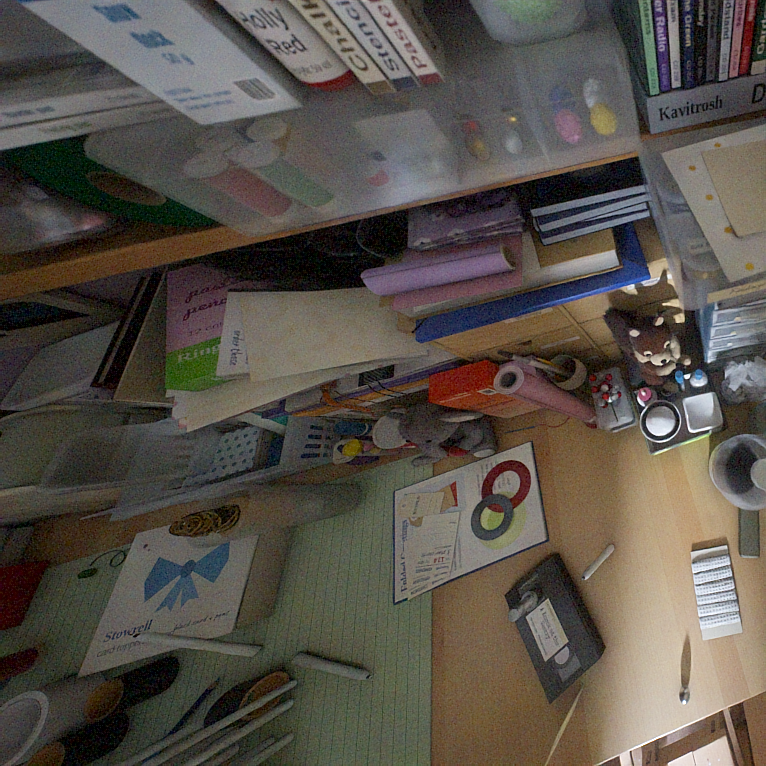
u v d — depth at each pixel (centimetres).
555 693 45.1
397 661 48.4
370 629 50.0
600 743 44.8
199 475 55.3
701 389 57.7
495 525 55.2
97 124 17.1
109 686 44.8
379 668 48.1
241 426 63.5
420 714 46.0
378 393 48.8
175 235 23.7
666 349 42.8
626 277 36.8
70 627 50.7
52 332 43.9
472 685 47.4
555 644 47.2
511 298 35.8
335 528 55.7
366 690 47.1
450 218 32.5
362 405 52.2
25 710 45.1
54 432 48.2
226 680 47.8
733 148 23.5
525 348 49.4
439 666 48.3
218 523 41.3
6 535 54.3
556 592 49.8
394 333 39.1
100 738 43.8
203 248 24.8
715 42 23.0
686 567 52.9
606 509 56.6
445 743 45.0
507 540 54.2
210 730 39.1
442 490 57.3
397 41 16.7
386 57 17.1
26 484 45.1
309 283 38.3
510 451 60.1
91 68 17.1
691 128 28.4
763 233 20.3
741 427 62.0
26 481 45.2
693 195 21.8
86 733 43.3
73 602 52.0
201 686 47.6
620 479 58.5
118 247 23.3
